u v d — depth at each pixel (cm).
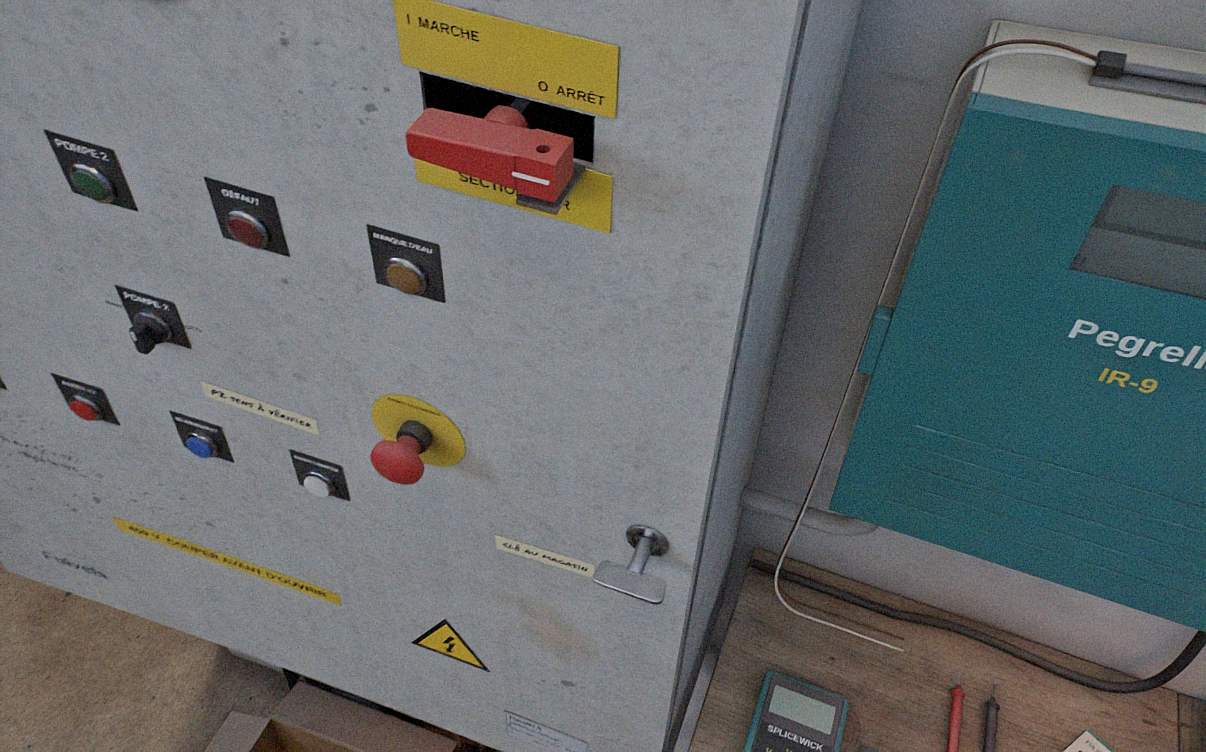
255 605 110.4
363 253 65.2
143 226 71.4
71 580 123.1
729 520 96.5
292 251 67.6
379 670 110.8
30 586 208.0
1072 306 67.9
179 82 60.7
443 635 99.5
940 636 109.8
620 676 92.3
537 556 83.2
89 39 61.0
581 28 48.6
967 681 106.6
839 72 68.8
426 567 91.4
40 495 109.1
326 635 109.4
